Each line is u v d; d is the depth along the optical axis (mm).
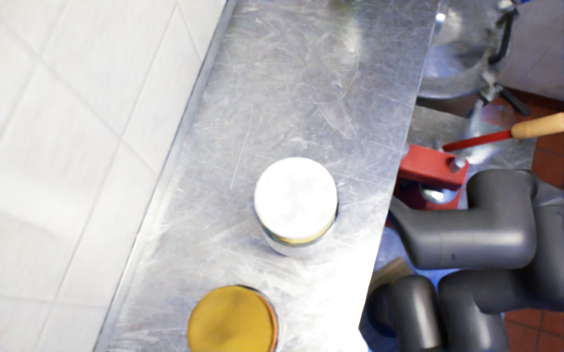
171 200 613
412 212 731
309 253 553
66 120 380
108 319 550
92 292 503
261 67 657
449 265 710
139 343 569
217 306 455
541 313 2081
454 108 1576
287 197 480
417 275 977
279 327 568
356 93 642
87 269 479
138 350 567
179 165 625
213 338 448
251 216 604
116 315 569
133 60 456
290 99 643
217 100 647
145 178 555
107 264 519
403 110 633
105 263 514
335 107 638
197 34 589
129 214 539
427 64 1493
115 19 408
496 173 729
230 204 609
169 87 551
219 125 637
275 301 575
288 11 678
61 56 353
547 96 2230
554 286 724
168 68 535
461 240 693
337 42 663
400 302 955
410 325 938
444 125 1388
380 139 624
